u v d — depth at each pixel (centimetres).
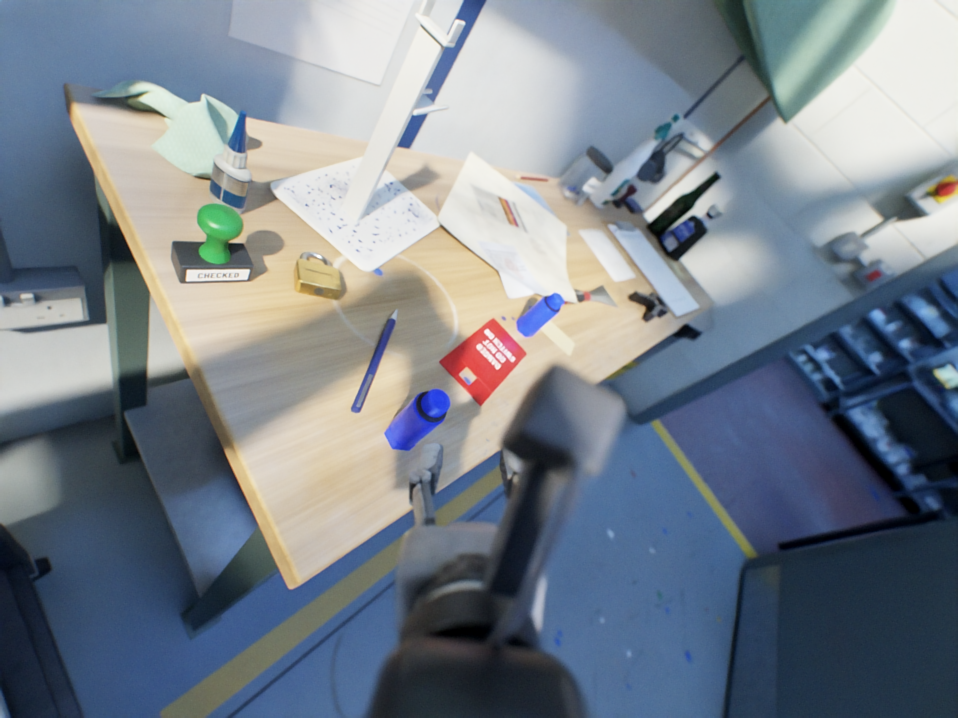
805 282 168.2
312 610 97.2
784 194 165.9
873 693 127.6
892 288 151.3
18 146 43.7
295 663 90.2
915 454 476.4
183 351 30.7
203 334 30.8
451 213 61.9
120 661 76.1
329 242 43.8
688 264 194.7
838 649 145.8
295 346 34.8
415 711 8.5
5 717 27.6
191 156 37.9
